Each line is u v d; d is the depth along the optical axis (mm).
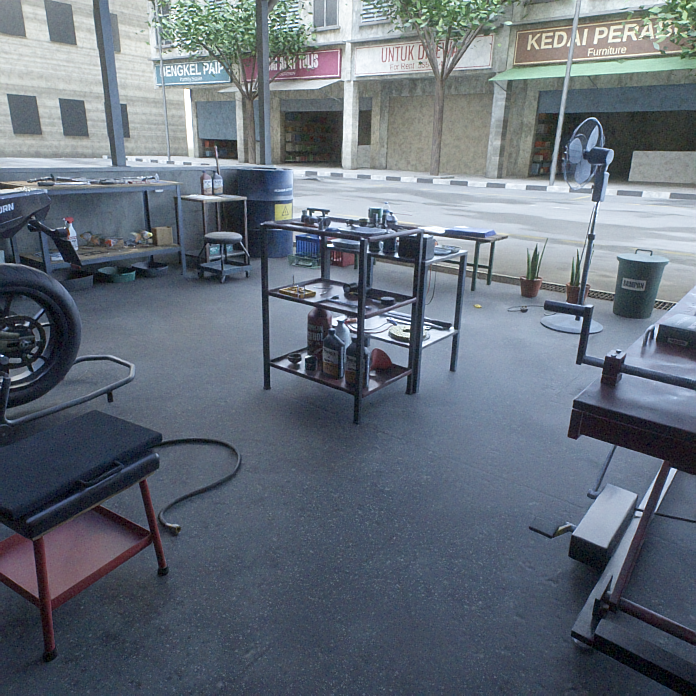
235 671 1362
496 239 4809
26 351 2472
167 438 2388
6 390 2310
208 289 4756
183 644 1430
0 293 2401
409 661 1398
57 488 1336
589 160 3691
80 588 1443
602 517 1792
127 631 1464
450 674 1369
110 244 4881
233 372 3078
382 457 2284
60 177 4722
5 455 1461
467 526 1888
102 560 1552
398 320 3197
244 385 2919
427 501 2013
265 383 2871
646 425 1084
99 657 1393
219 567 1682
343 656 1406
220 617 1510
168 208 5627
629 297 4215
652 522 1943
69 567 1527
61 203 4834
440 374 3125
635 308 4219
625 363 1358
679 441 1056
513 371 3194
